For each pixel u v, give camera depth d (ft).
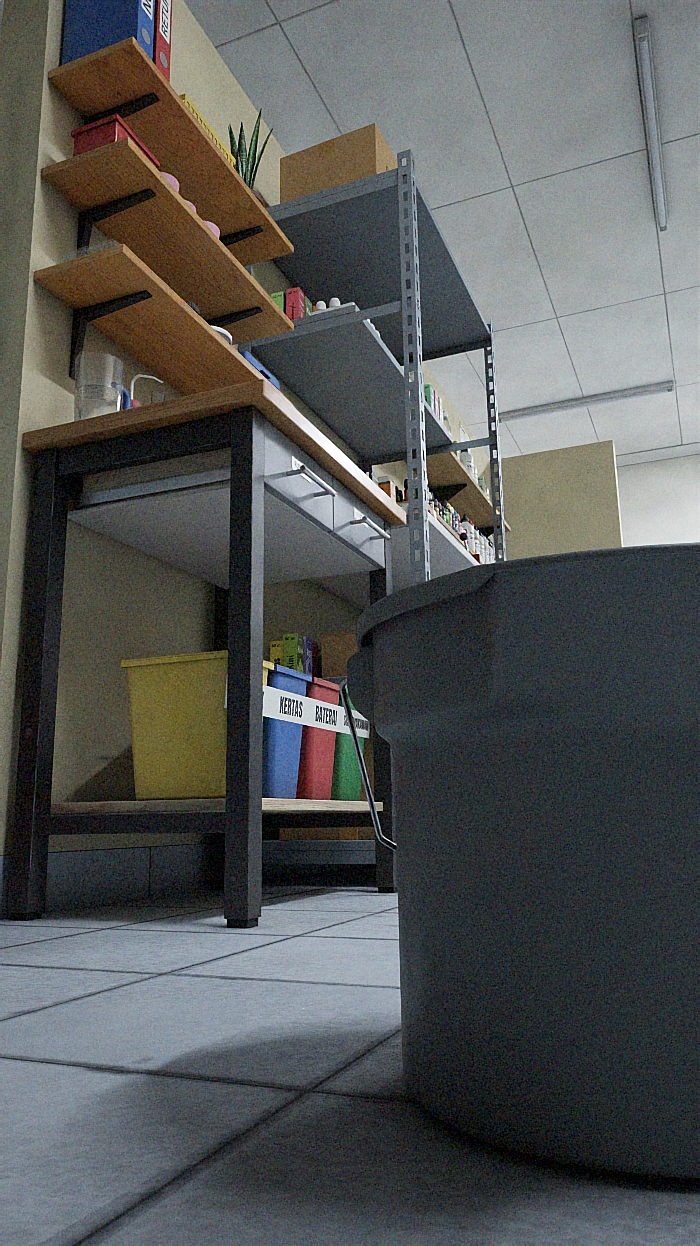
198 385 6.635
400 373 8.345
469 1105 1.304
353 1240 1.025
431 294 9.135
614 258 15.213
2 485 5.027
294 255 8.468
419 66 11.265
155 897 5.791
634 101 11.873
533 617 1.246
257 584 4.434
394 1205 1.116
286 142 12.490
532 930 1.273
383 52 11.050
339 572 6.351
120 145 5.256
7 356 5.221
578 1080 1.203
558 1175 1.201
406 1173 1.216
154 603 6.156
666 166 13.074
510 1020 1.272
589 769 1.274
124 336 5.951
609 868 1.239
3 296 5.338
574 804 1.274
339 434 9.644
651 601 1.194
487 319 17.012
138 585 6.002
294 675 5.074
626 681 1.237
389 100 11.790
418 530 7.133
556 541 16.255
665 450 23.133
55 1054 1.877
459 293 9.125
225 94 7.984
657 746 1.256
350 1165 1.248
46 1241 1.035
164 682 4.580
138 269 5.234
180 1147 1.328
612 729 1.273
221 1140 1.354
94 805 4.628
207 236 6.064
